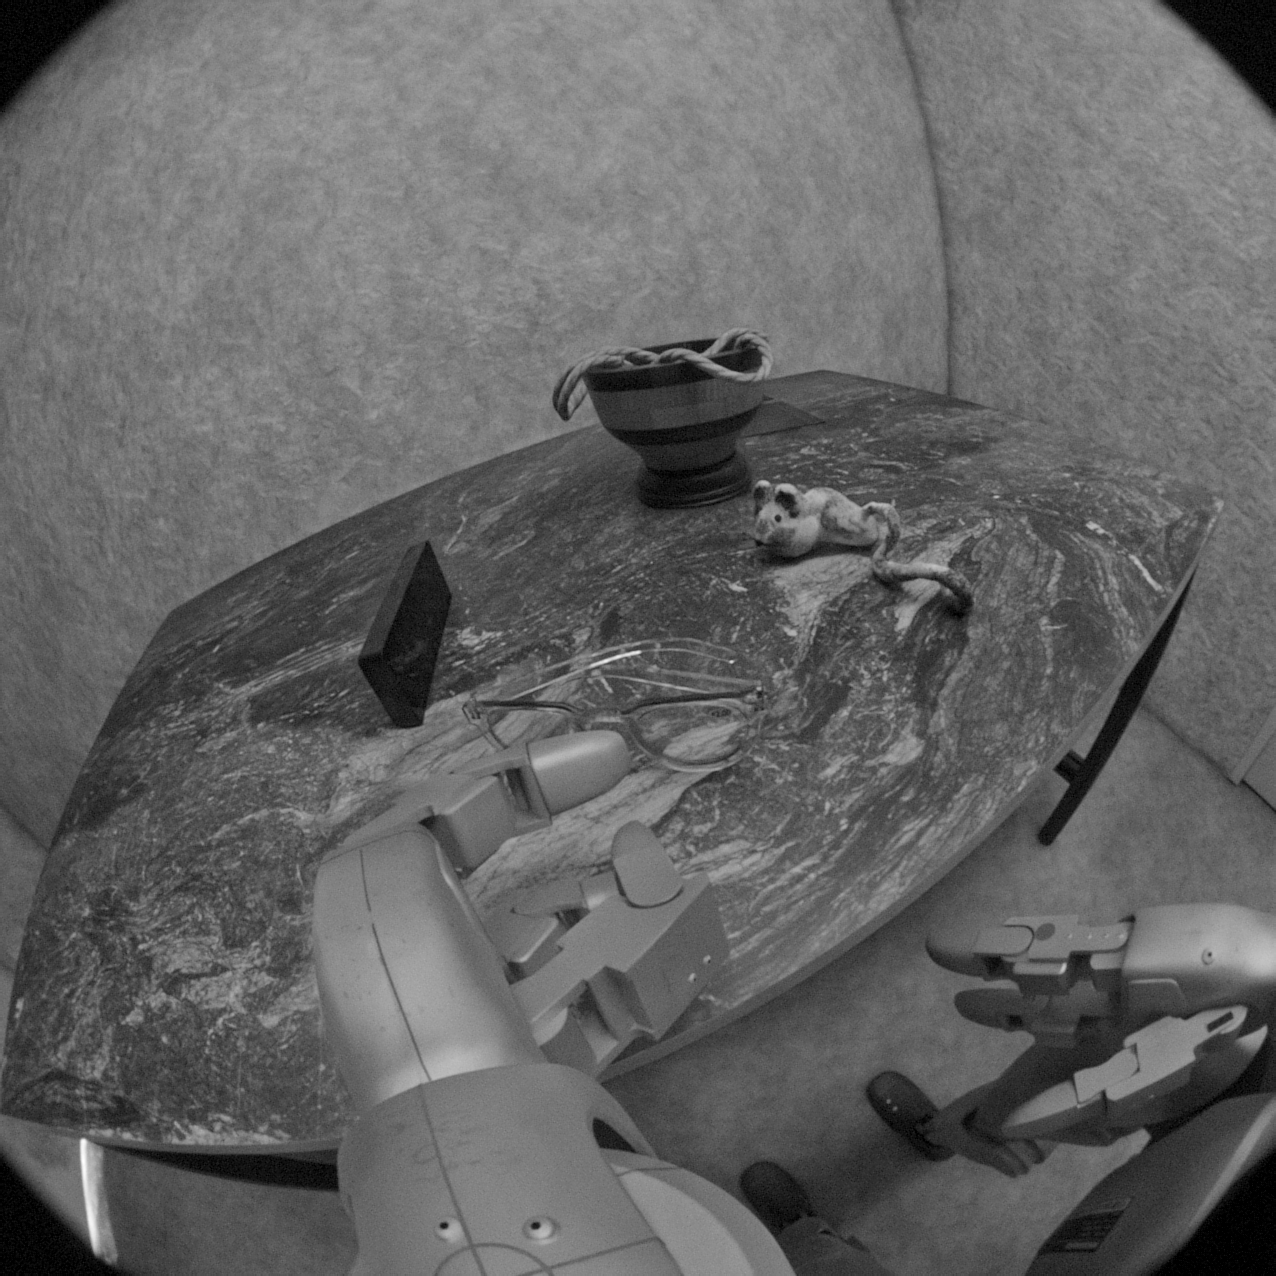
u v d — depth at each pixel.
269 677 0.408
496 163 0.597
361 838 0.121
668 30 0.511
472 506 0.634
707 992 0.165
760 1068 0.619
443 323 0.718
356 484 0.792
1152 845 0.658
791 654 0.307
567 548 0.477
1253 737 0.577
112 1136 0.075
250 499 0.716
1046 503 0.394
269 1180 0.223
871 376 1.085
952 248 0.936
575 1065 0.082
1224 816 0.600
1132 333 0.622
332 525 0.742
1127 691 0.539
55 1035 0.111
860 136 0.737
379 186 0.548
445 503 0.672
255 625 0.509
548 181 0.645
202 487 0.664
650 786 0.251
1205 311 0.427
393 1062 0.059
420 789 0.152
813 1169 0.455
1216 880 0.515
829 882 0.191
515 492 0.640
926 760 0.225
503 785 0.164
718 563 0.405
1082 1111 0.080
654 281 0.808
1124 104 0.283
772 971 0.166
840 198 0.817
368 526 0.681
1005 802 0.194
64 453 0.488
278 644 0.455
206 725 0.366
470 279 0.695
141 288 0.441
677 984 0.103
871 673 0.280
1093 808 0.786
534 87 0.530
